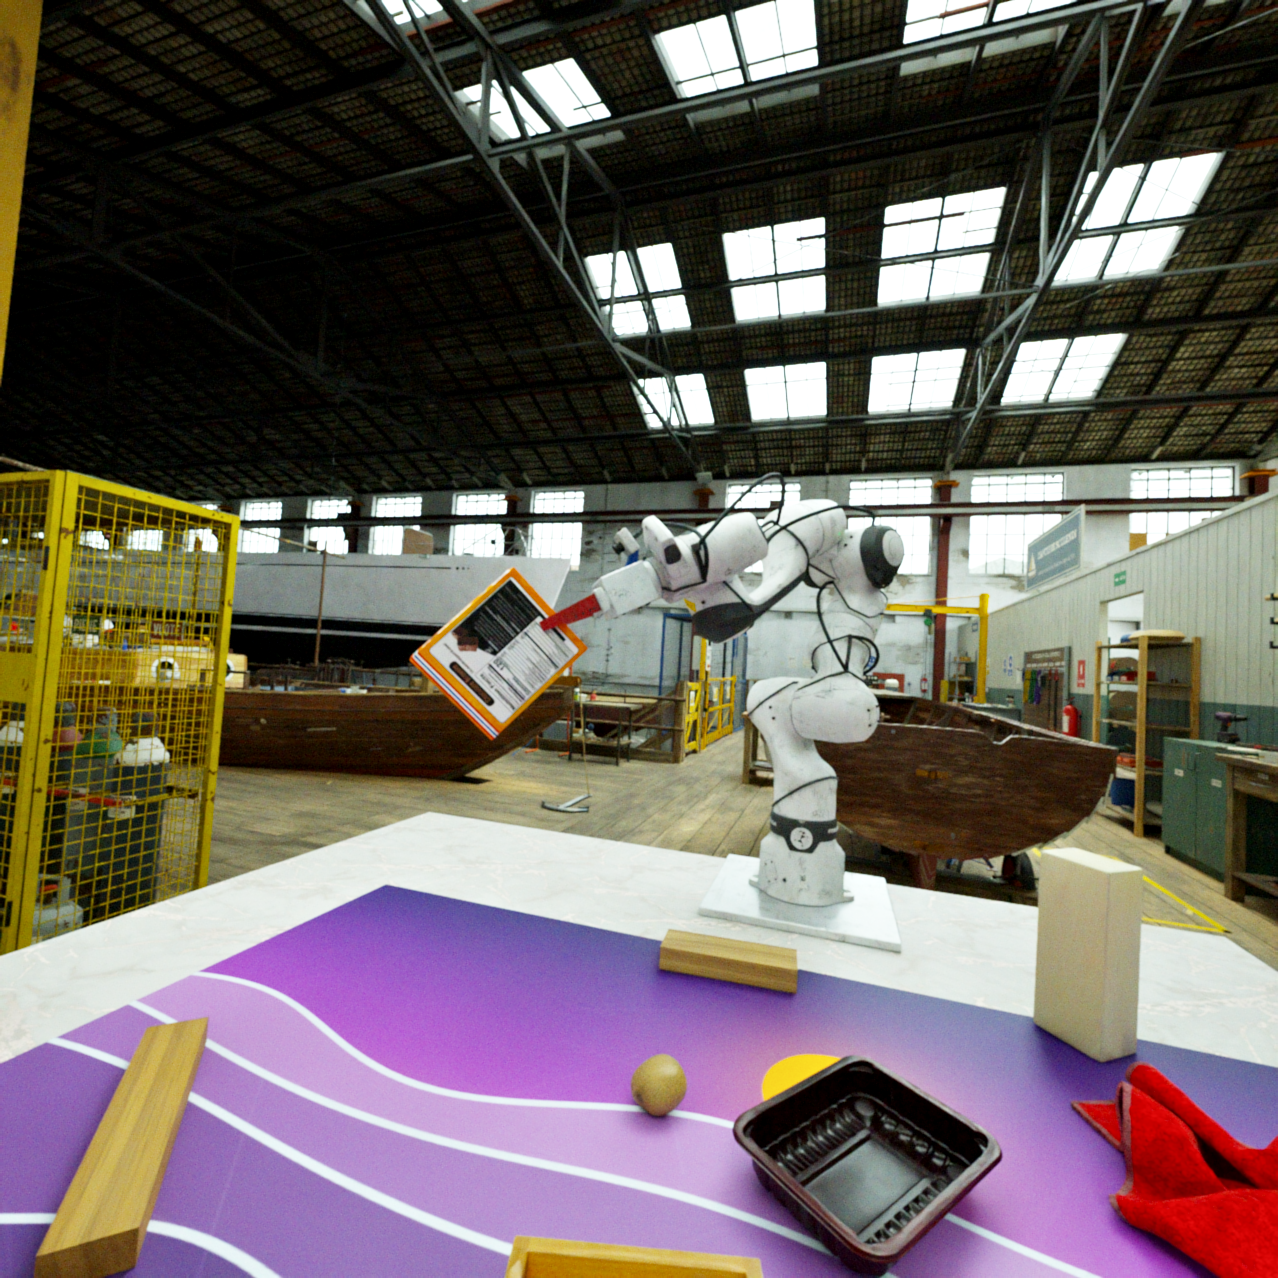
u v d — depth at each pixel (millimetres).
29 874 1980
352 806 4645
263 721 5629
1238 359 12007
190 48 7092
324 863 1140
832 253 11334
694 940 842
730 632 953
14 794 2639
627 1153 506
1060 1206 480
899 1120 549
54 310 16077
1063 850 754
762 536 889
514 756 7452
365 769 5933
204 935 836
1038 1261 433
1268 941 3103
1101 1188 500
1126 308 11438
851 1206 468
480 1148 502
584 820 4649
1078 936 699
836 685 1050
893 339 12833
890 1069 636
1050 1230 458
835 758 2229
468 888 1061
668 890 1110
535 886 1090
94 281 14613
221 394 18324
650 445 17364
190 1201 439
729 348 13768
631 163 10151
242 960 774
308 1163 477
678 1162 500
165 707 5674
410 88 8023
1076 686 7802
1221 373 12353
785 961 797
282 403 18283
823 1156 512
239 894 978
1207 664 5049
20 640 6729
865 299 12083
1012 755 2052
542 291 13125
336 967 771
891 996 783
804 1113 538
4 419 21706
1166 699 5653
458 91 8190
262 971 751
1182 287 10902
